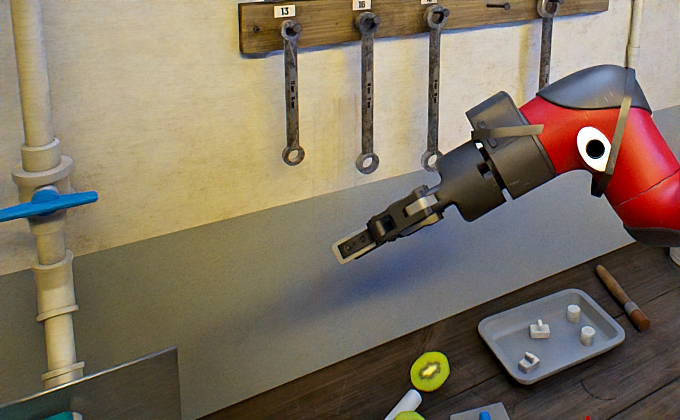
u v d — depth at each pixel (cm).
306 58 91.6
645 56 132.6
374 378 102.8
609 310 121.4
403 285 110.3
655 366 108.8
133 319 86.0
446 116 107.6
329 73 94.1
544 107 69.2
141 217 83.8
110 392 67.7
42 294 70.6
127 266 84.1
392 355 107.6
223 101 86.4
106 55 77.4
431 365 101.2
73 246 80.0
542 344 111.6
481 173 73.2
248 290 94.4
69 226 79.2
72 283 72.8
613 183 67.9
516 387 102.8
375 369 104.5
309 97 93.2
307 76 92.3
